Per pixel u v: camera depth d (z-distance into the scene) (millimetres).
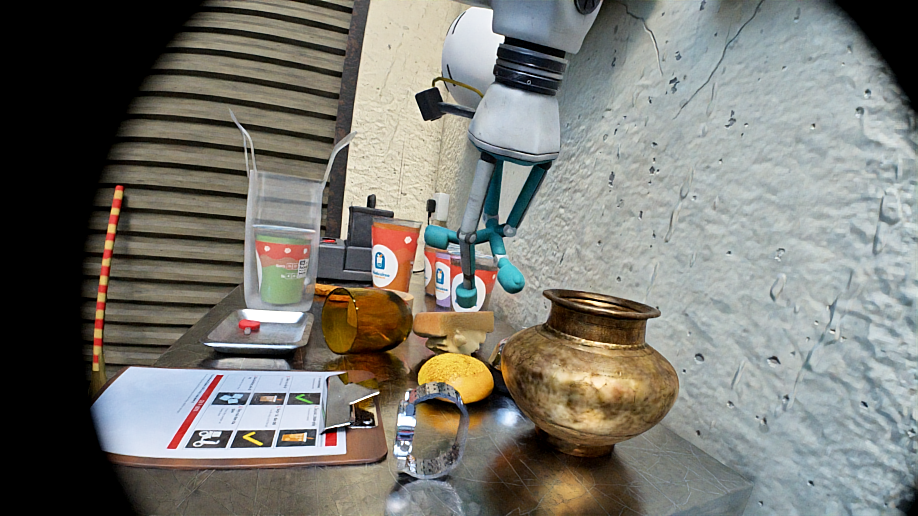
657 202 430
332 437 269
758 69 319
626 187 476
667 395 271
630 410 256
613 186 499
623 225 478
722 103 355
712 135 366
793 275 294
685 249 393
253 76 1072
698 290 376
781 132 303
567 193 594
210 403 277
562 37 275
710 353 360
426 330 454
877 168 236
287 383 338
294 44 1108
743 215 335
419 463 257
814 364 275
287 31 1079
